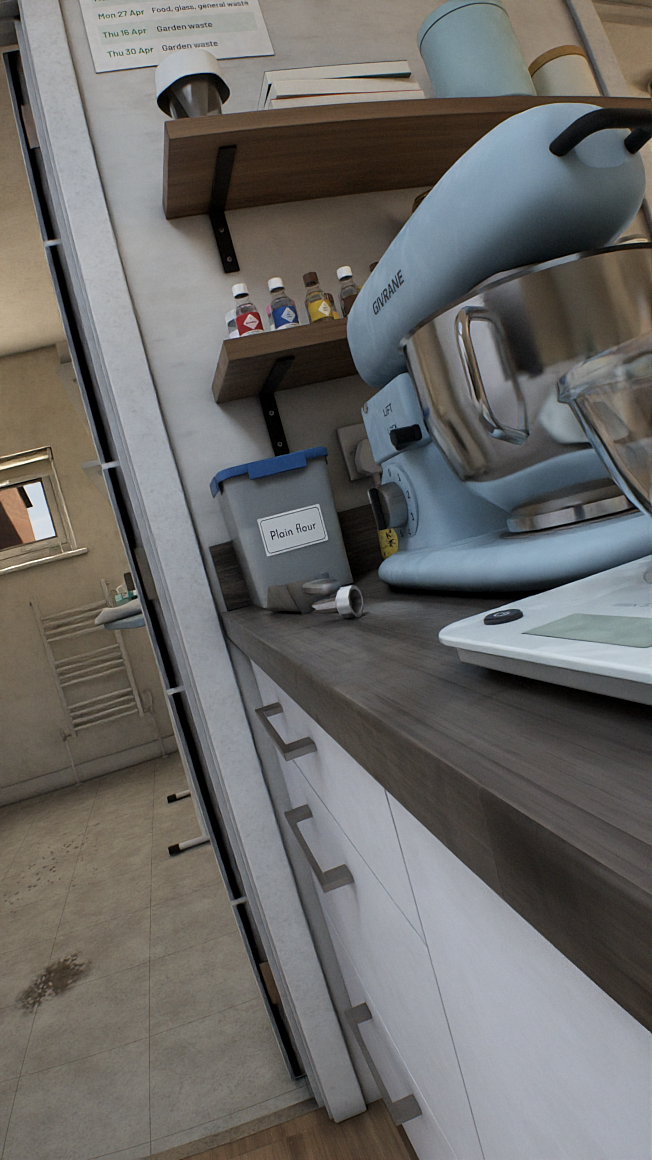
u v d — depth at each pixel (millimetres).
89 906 1991
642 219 1157
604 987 128
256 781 955
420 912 365
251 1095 1088
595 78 1141
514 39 880
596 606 248
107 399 956
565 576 381
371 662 353
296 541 822
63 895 2111
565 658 194
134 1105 1113
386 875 428
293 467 811
